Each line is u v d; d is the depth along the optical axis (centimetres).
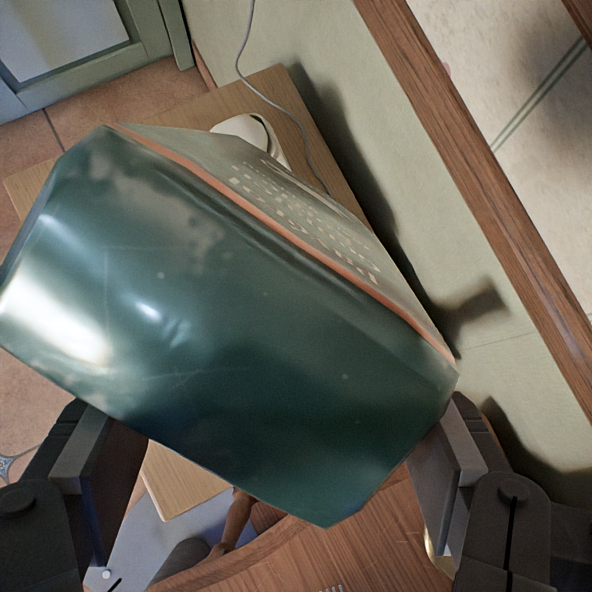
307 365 9.3
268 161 20.4
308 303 8.9
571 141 28.8
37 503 8.0
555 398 44.2
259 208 9.8
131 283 8.8
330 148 69.2
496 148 35.4
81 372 9.3
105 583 121.1
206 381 9.4
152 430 9.7
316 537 51.4
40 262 8.6
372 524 52.0
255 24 74.5
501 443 61.5
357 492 10.2
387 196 58.3
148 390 9.4
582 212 30.6
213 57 117.1
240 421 9.6
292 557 50.9
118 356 9.2
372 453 9.9
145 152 8.6
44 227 8.4
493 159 36.0
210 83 133.8
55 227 8.4
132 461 11.3
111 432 9.9
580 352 35.8
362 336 9.1
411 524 52.3
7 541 7.3
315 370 9.3
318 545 51.3
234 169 11.9
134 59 129.9
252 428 9.7
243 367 9.3
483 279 46.2
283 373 9.3
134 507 124.1
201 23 111.5
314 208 15.8
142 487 126.0
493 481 8.9
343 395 9.5
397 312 10.0
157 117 60.4
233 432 9.7
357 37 46.8
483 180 37.0
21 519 7.7
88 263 8.6
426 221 51.7
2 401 126.2
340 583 50.9
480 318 50.6
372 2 38.7
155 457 55.0
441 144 39.1
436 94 37.6
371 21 40.2
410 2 36.7
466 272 48.7
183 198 8.5
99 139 8.3
